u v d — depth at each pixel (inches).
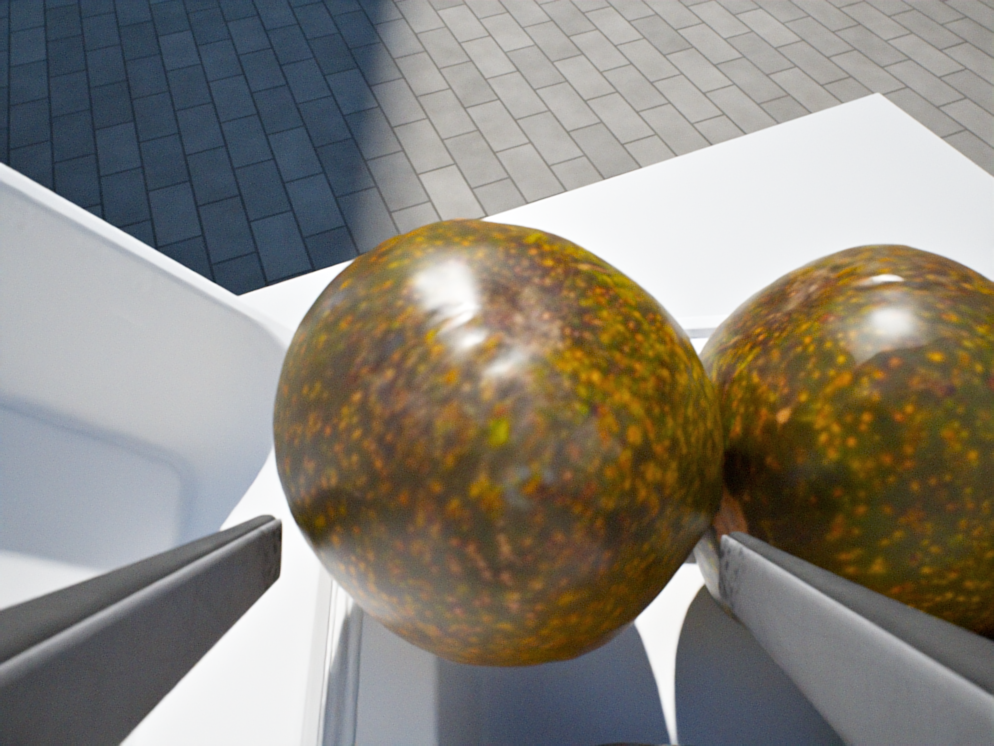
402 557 3.04
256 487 5.86
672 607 6.69
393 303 3.15
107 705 2.26
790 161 10.88
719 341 4.96
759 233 9.93
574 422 2.89
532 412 2.85
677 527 3.35
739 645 6.48
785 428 4.02
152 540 5.51
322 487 3.22
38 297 4.81
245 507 5.77
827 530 3.96
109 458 5.48
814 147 11.08
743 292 9.26
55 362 5.12
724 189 10.51
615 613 3.33
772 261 9.59
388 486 2.97
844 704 2.55
